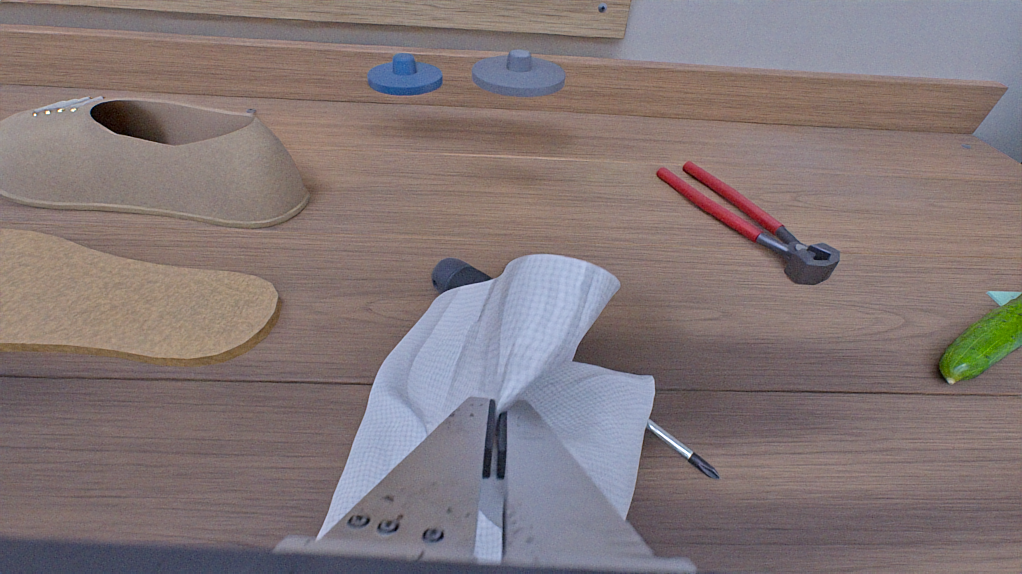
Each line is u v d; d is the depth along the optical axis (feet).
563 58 1.730
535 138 1.662
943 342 1.040
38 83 1.736
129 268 1.022
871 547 0.710
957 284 1.195
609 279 0.495
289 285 1.054
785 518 0.735
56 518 0.677
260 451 0.767
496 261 1.156
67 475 0.722
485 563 0.165
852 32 1.722
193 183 1.127
